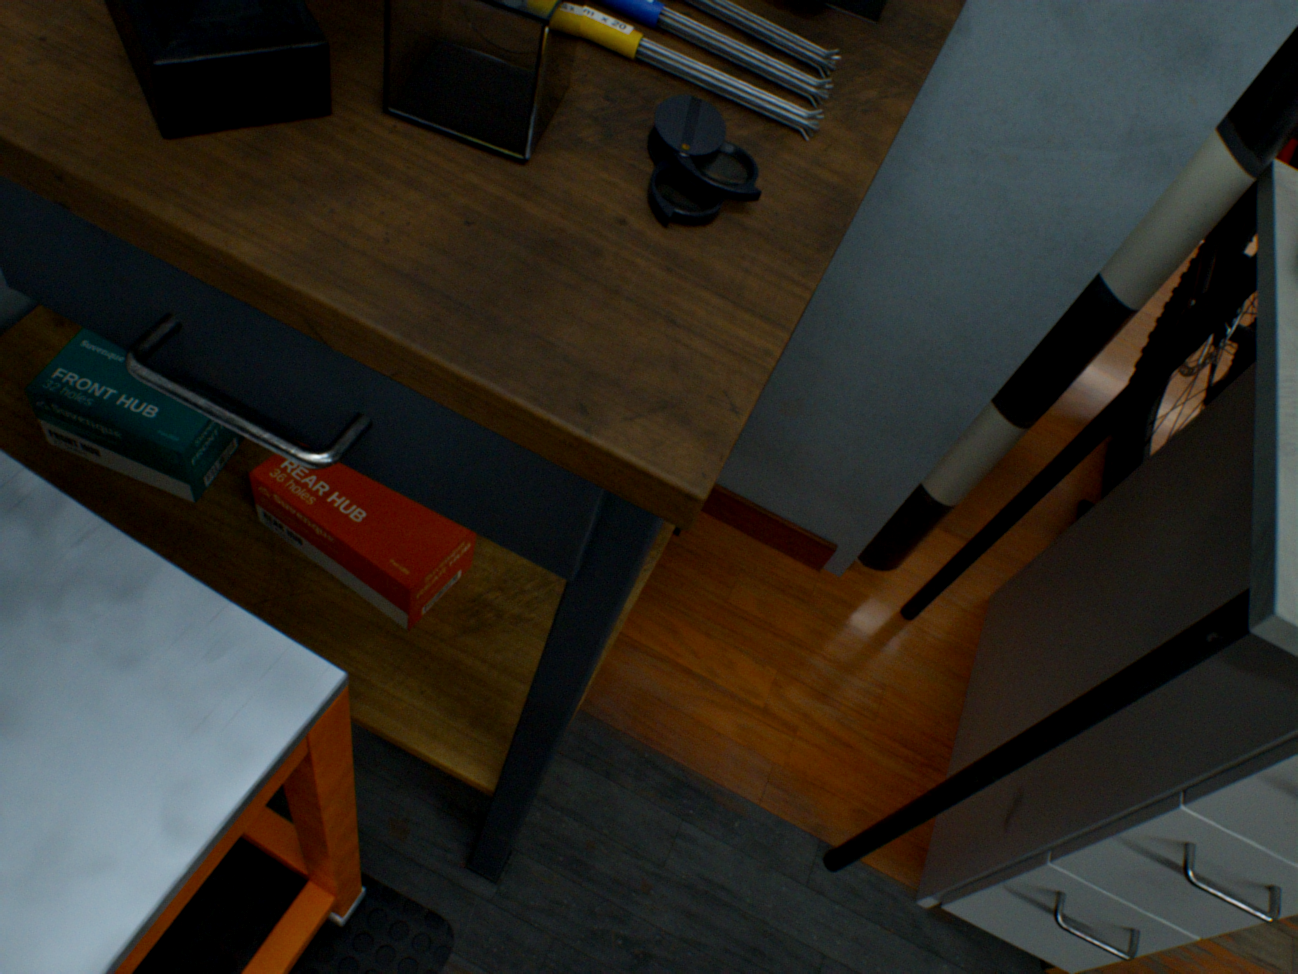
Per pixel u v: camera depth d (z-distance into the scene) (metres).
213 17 0.420
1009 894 1.039
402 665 0.940
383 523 0.921
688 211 0.480
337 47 0.499
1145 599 1.025
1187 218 0.909
